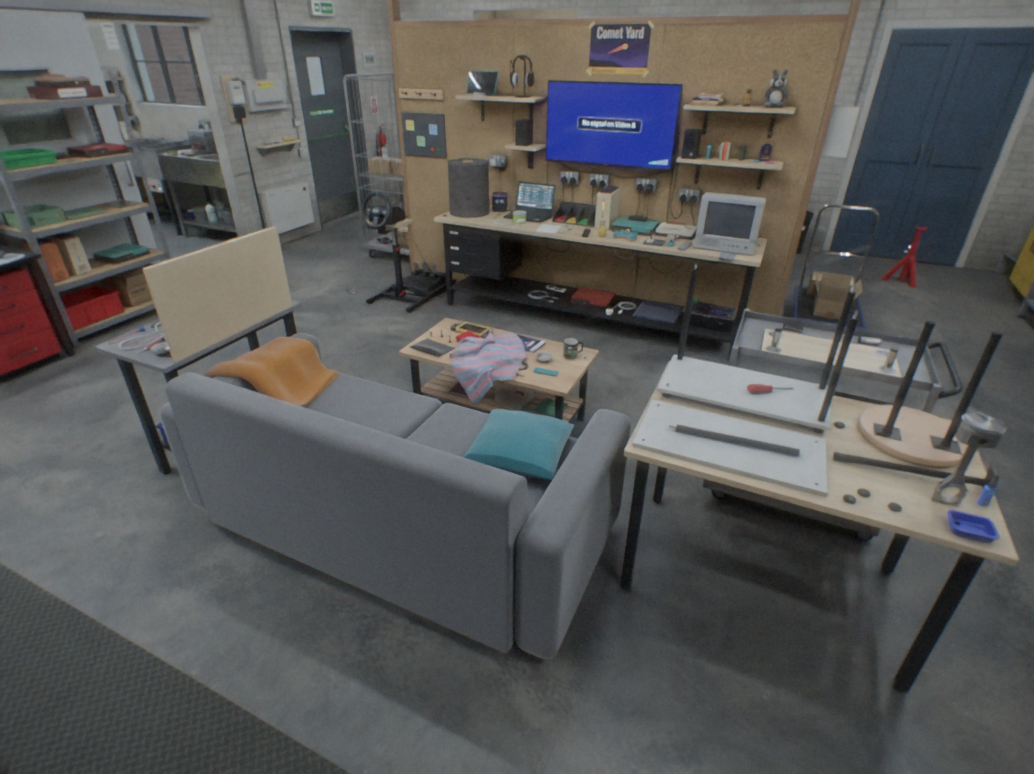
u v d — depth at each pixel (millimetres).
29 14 3890
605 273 4702
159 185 6376
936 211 5661
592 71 4066
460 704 1927
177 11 4745
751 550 2520
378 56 7091
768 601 2289
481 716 1893
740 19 3566
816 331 2573
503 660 2065
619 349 4182
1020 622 2215
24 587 2336
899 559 2481
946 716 1903
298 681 1995
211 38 5130
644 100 3917
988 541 1579
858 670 2040
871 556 2494
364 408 2653
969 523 1646
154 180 6375
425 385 3419
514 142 4546
